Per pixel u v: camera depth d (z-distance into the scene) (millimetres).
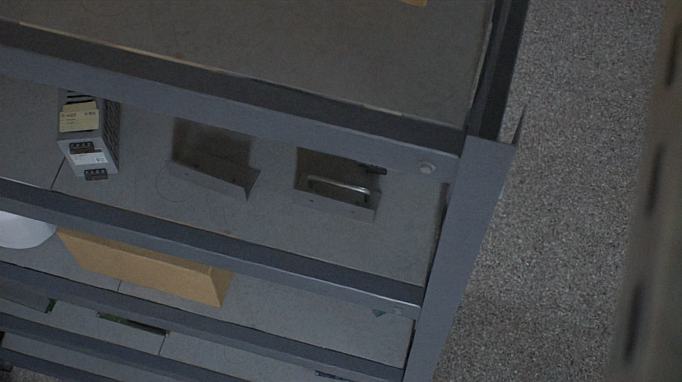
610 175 3046
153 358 2173
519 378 2765
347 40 932
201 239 1329
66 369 2615
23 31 936
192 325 1741
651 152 325
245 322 1742
